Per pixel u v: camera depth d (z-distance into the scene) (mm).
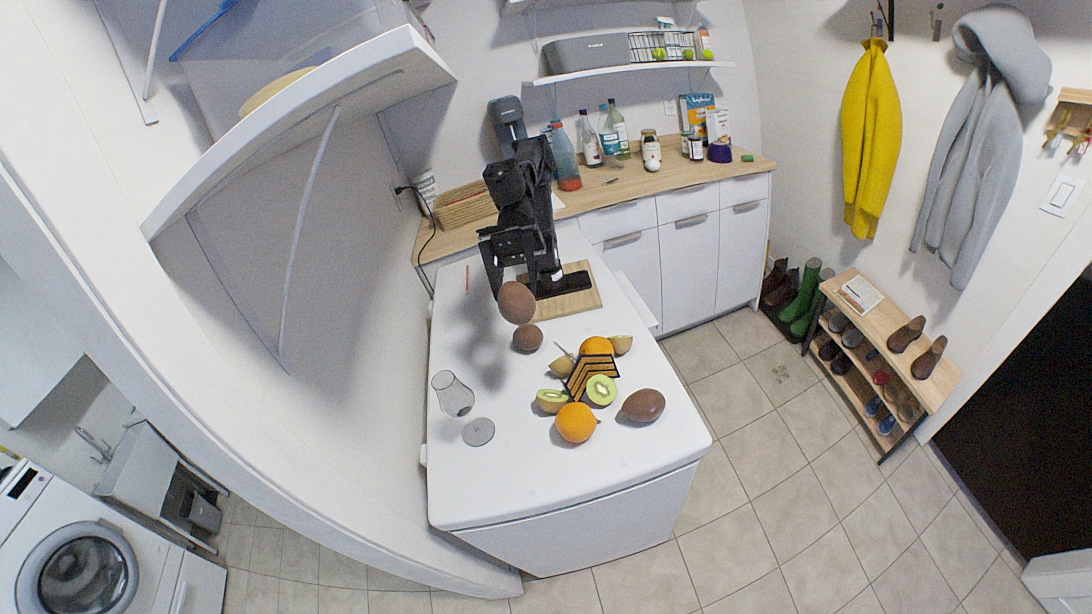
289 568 1129
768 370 1456
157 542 688
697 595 823
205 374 250
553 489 533
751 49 1232
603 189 1273
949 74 306
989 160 275
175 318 218
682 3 1083
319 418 472
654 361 683
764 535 898
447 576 627
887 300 946
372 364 724
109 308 130
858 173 882
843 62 715
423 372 1027
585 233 1304
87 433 658
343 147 818
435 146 1418
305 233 571
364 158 974
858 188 902
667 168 1319
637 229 1328
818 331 1496
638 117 1473
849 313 1002
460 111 1343
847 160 896
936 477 595
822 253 1421
